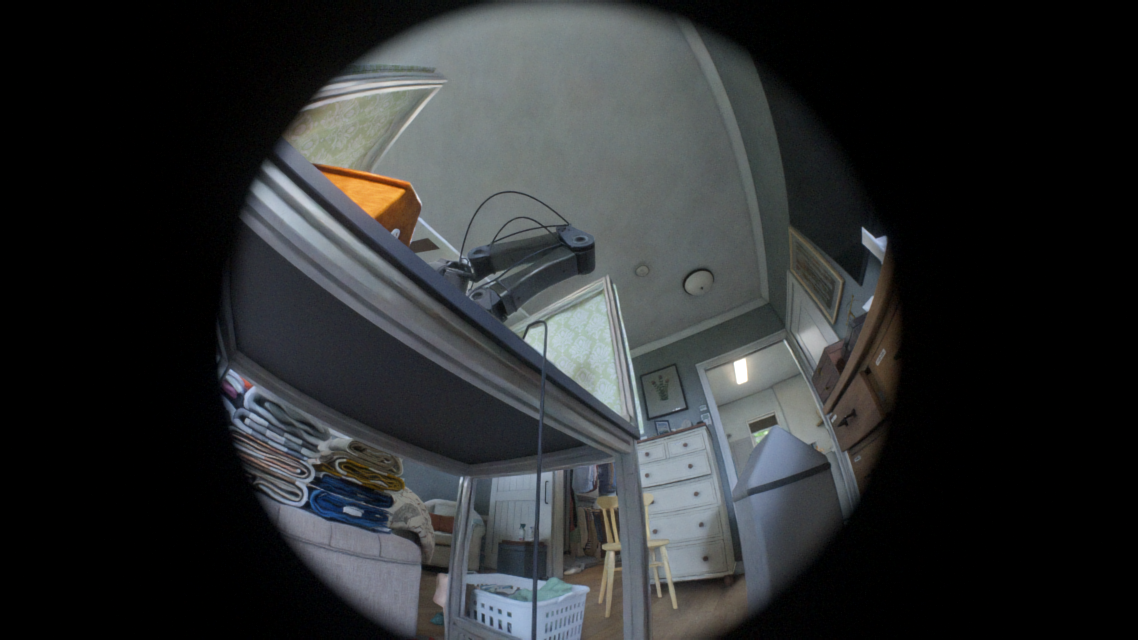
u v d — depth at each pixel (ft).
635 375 10.362
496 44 3.478
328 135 1.175
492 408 1.628
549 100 4.474
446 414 1.739
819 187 2.322
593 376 2.903
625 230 6.894
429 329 0.854
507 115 4.701
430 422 1.881
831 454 6.808
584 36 3.386
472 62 3.734
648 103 4.409
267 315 0.977
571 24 3.187
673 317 9.431
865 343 1.435
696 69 3.655
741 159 4.971
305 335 1.103
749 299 8.603
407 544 2.220
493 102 4.459
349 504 2.100
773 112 2.252
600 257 7.589
